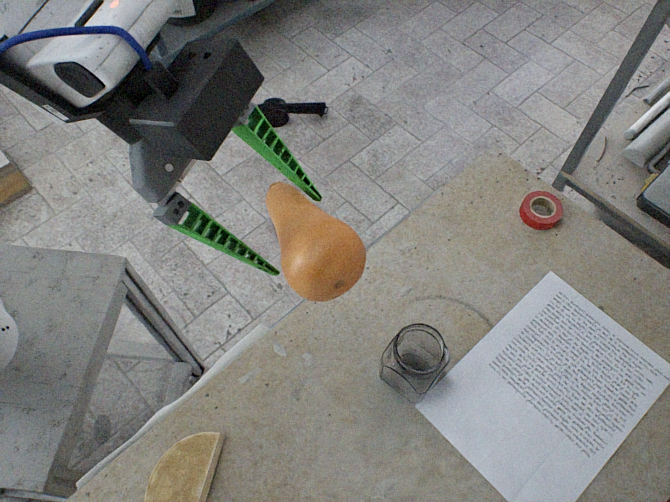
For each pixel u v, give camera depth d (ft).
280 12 7.375
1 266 3.126
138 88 1.121
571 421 2.300
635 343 2.466
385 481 2.192
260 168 6.076
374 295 2.601
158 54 6.229
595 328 2.503
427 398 2.353
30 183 6.003
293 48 7.027
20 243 5.627
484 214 2.821
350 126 6.367
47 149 6.238
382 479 2.201
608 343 2.467
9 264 3.131
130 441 2.585
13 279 3.084
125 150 6.221
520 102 6.524
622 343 2.466
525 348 2.459
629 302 2.571
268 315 5.205
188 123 0.956
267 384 2.390
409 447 2.260
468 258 2.695
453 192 2.892
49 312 2.982
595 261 2.680
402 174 6.015
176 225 1.241
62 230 5.700
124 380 4.910
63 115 1.044
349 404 2.349
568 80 6.692
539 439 2.266
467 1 7.445
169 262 5.500
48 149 6.237
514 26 7.186
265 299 5.288
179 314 5.220
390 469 2.219
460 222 2.799
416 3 7.437
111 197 5.901
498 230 2.773
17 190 5.832
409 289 2.610
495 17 7.278
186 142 0.977
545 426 2.291
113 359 5.007
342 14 7.343
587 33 7.102
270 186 1.548
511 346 2.464
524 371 2.407
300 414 2.330
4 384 2.789
